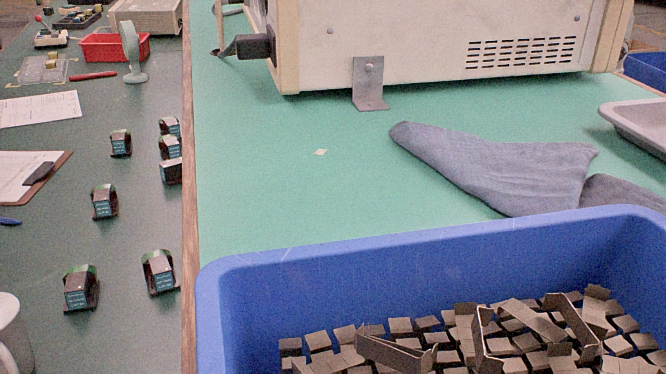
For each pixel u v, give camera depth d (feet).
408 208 1.200
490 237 0.767
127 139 4.014
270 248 1.067
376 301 0.769
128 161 3.886
